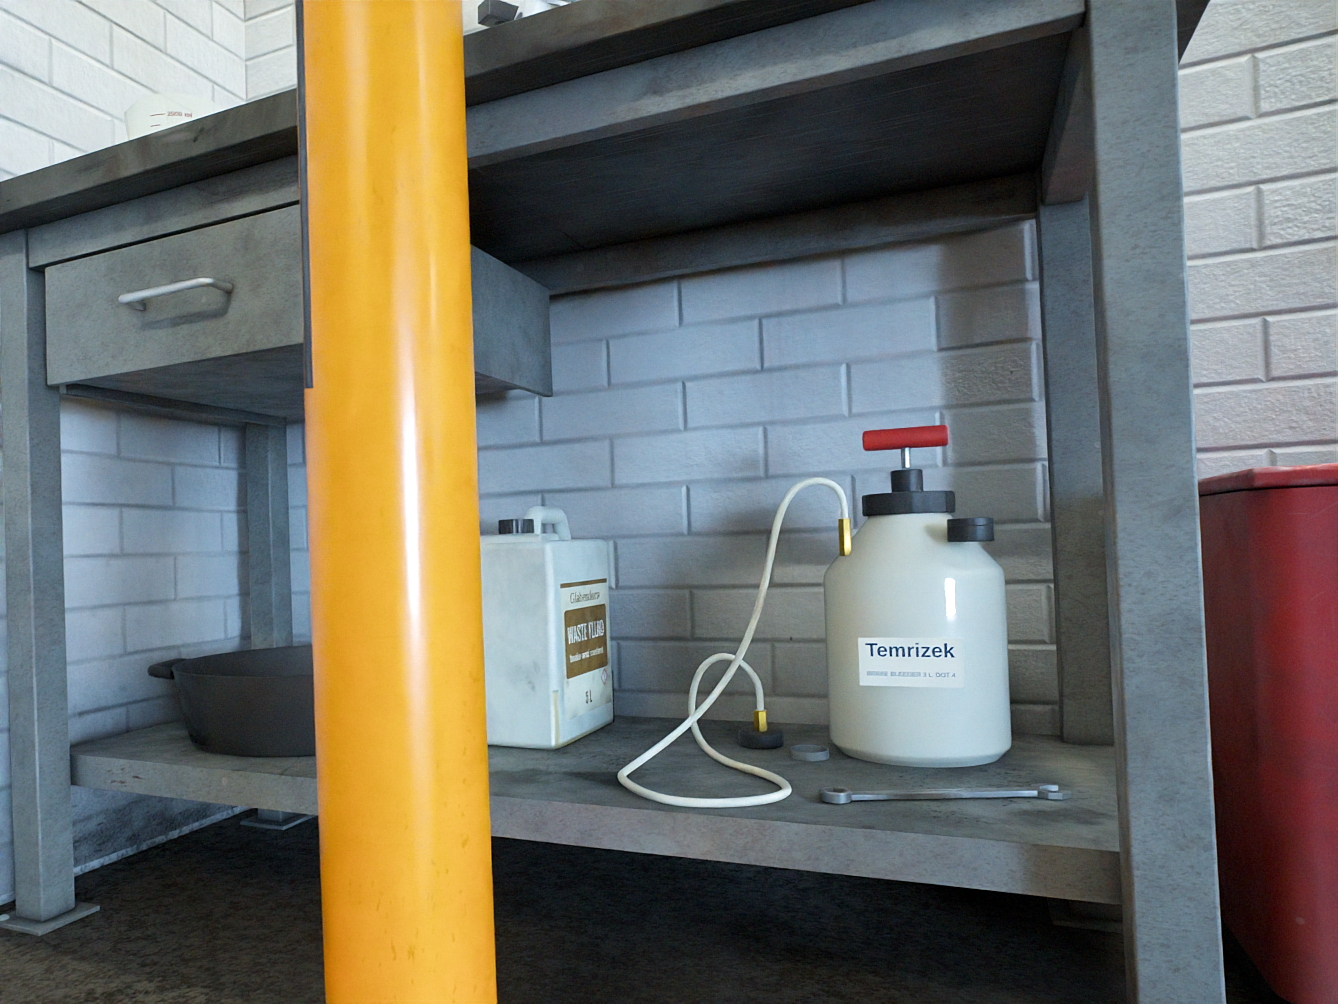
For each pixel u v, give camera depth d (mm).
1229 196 1086
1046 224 1076
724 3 737
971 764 979
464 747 588
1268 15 1071
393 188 576
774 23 766
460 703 587
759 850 824
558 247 1336
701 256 1274
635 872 1282
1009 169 1094
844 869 793
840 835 794
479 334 1161
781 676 1310
